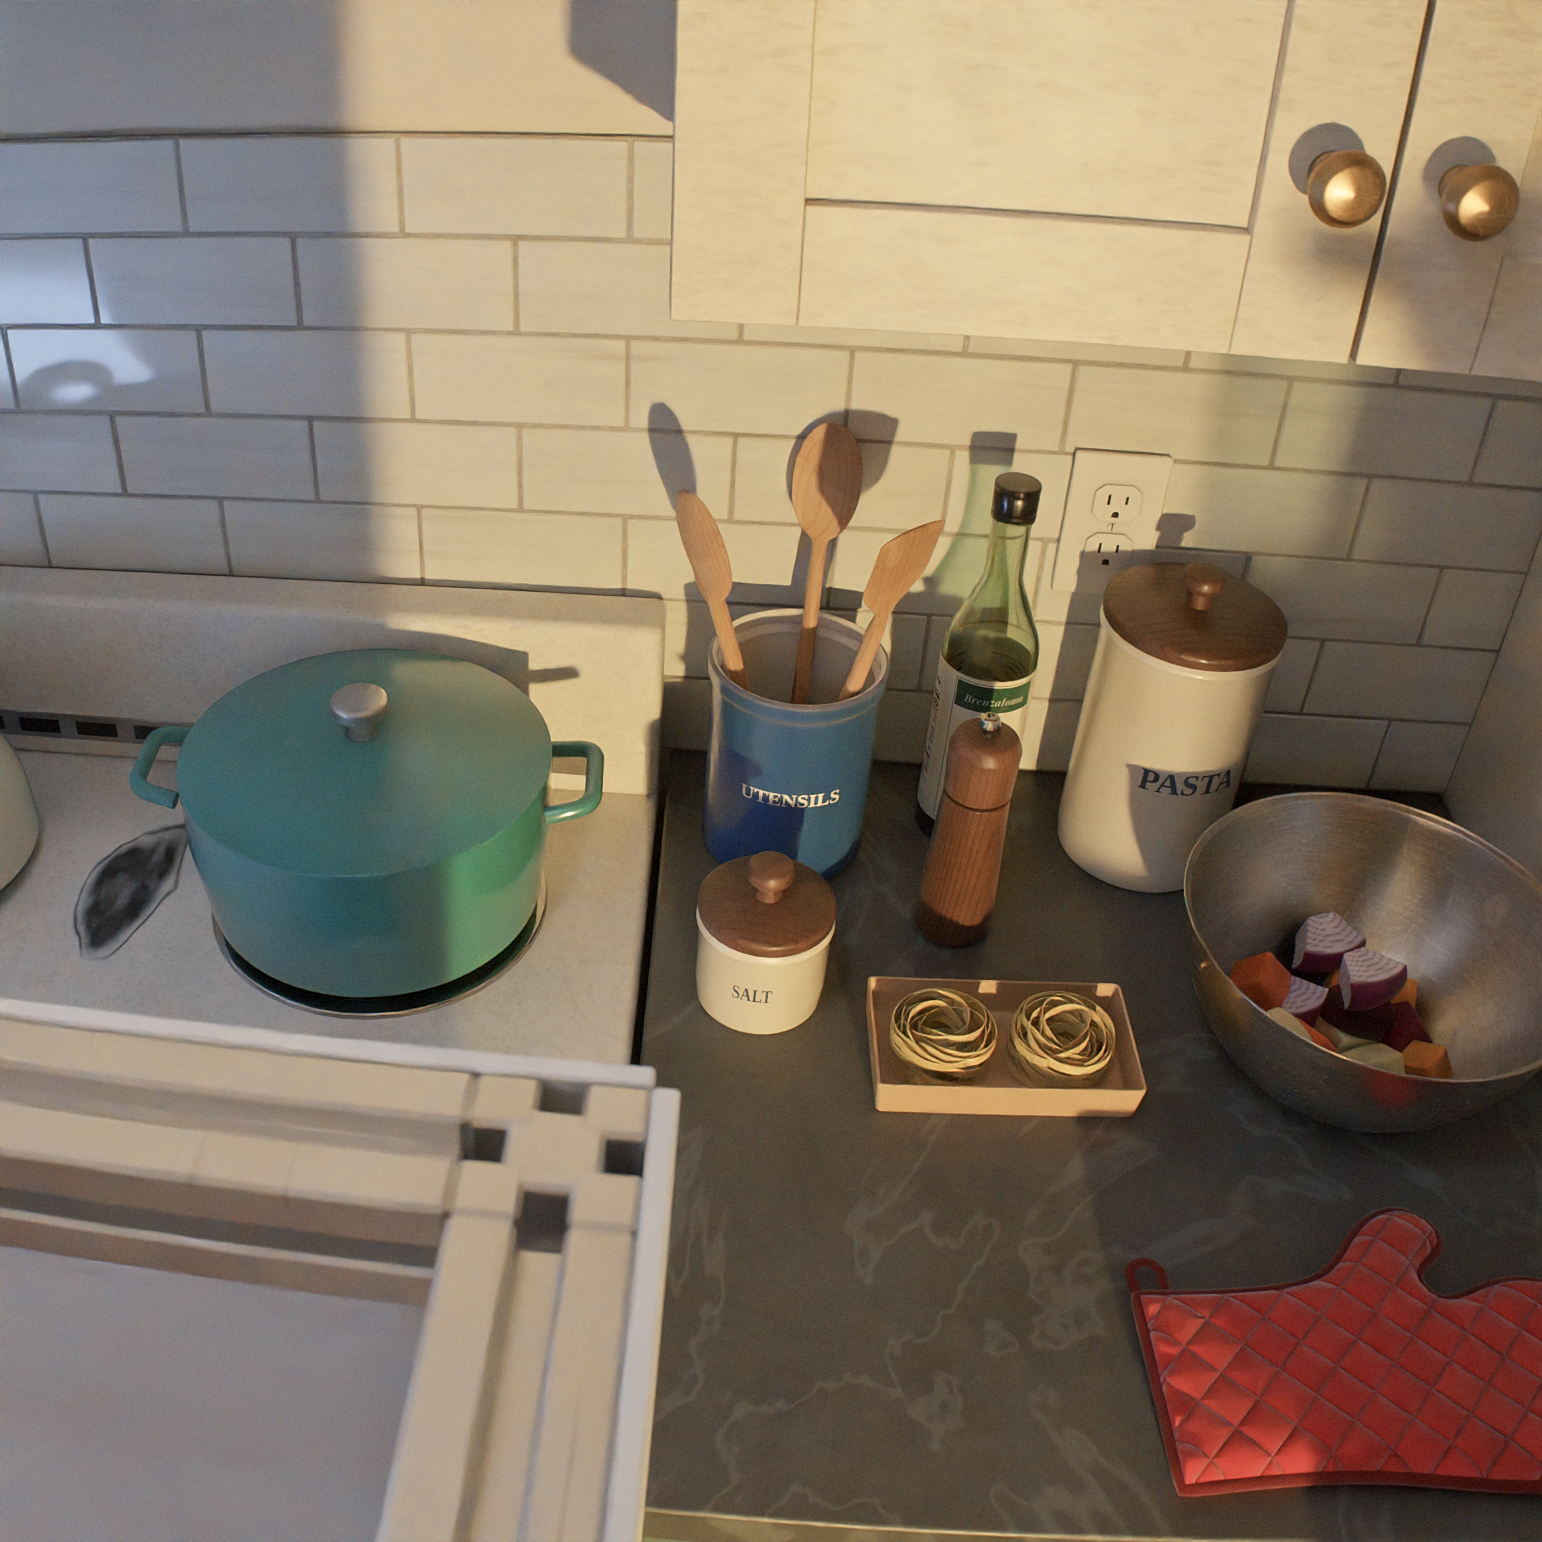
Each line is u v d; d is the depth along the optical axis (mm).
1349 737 1146
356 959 982
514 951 1064
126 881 1136
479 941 1011
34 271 1082
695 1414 770
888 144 652
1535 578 1034
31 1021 365
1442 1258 814
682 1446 755
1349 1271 786
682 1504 728
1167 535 1075
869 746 1067
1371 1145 887
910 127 646
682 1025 1002
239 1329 432
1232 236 642
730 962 962
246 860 955
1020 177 651
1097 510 1062
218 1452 481
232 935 1030
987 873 1017
